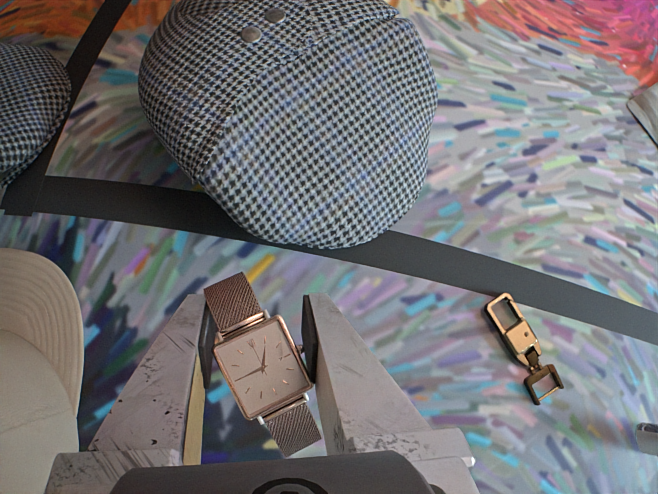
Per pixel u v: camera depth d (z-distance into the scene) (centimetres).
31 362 24.2
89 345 28.0
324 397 12.2
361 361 12.1
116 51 26.8
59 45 24.9
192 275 30.1
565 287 38.0
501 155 36.3
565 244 38.0
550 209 37.6
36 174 25.8
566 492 38.5
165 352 10.7
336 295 32.9
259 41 21.0
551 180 37.7
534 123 37.2
